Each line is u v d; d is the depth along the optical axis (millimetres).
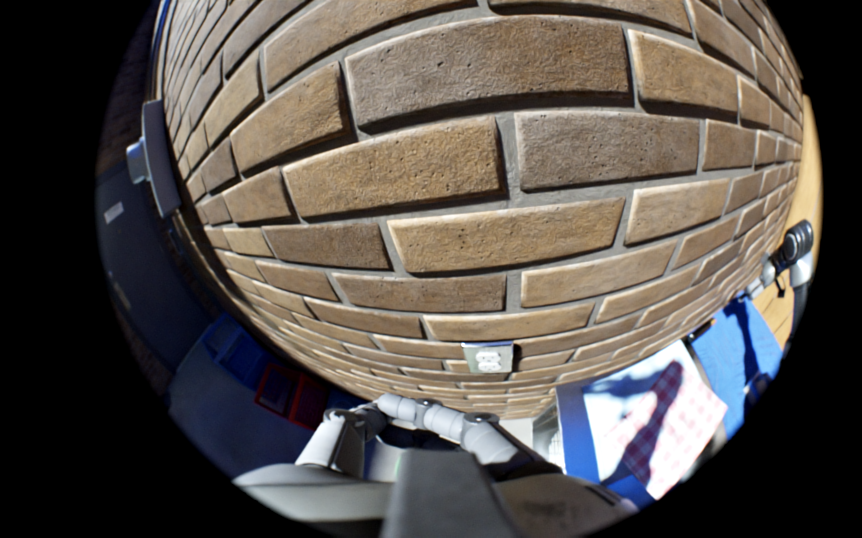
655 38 78
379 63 116
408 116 132
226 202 194
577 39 96
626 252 156
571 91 111
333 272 207
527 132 127
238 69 117
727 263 148
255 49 109
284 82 125
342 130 137
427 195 151
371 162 145
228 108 133
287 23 101
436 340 239
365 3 97
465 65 113
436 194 150
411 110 128
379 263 187
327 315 253
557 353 238
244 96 128
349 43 112
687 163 112
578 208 143
